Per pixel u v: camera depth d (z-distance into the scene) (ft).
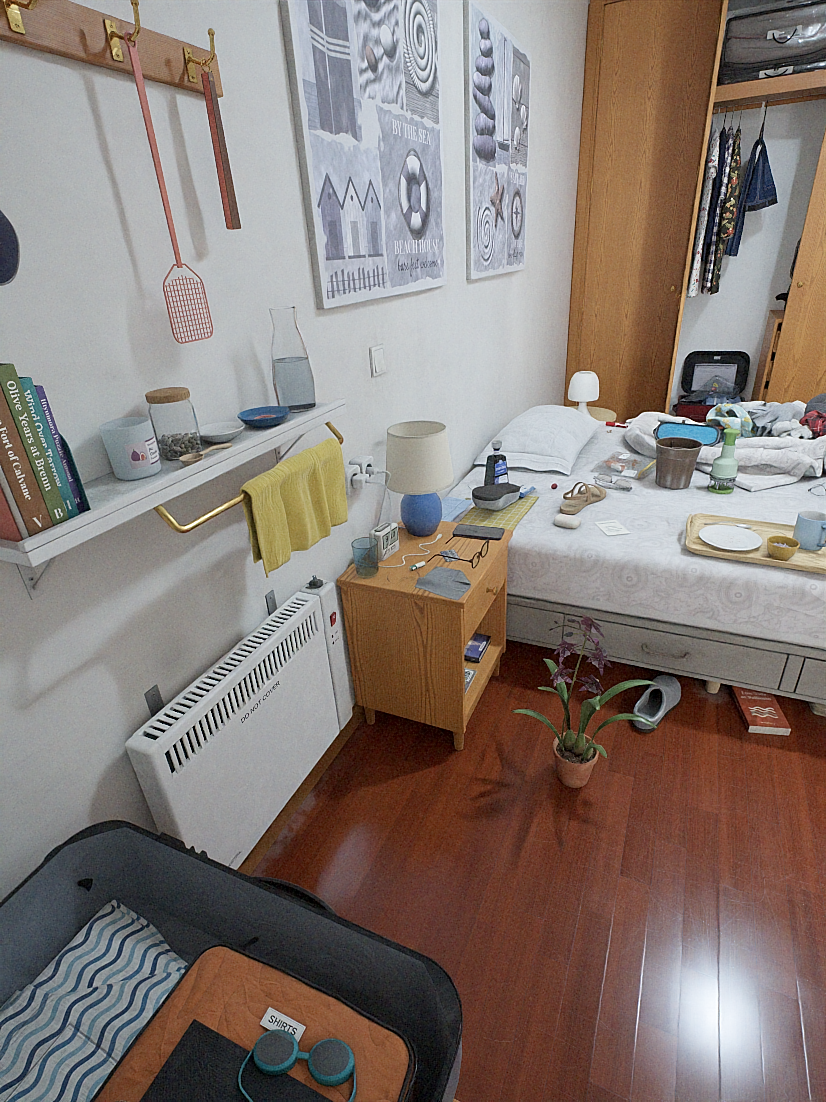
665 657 6.010
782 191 12.184
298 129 3.960
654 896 4.360
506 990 3.868
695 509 6.539
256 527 3.250
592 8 10.654
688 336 14.047
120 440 2.811
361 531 5.675
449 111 6.099
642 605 5.848
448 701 5.412
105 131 2.770
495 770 5.495
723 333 13.726
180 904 2.888
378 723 6.137
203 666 3.919
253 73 3.561
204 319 3.287
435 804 5.198
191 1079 2.018
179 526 2.793
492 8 6.730
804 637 5.340
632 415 13.534
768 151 11.998
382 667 5.576
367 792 5.358
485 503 6.357
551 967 3.974
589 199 11.996
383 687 5.696
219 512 3.000
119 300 2.964
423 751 5.757
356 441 5.337
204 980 2.304
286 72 3.820
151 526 3.355
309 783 5.369
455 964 4.027
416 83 5.250
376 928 4.273
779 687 5.655
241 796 4.015
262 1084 1.994
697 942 4.060
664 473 7.035
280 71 3.768
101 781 3.295
